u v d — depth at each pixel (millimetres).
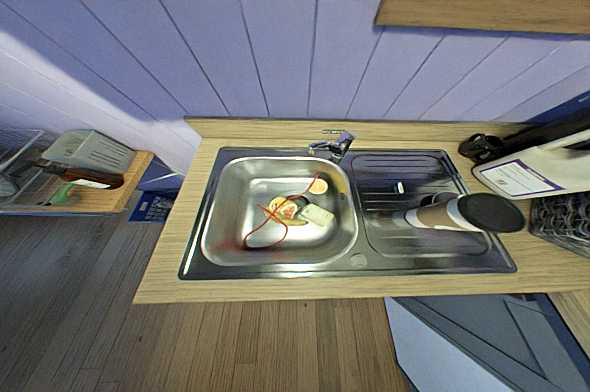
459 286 284
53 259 1019
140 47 230
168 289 266
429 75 278
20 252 1031
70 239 1082
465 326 490
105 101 327
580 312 277
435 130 417
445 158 435
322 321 915
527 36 222
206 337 863
